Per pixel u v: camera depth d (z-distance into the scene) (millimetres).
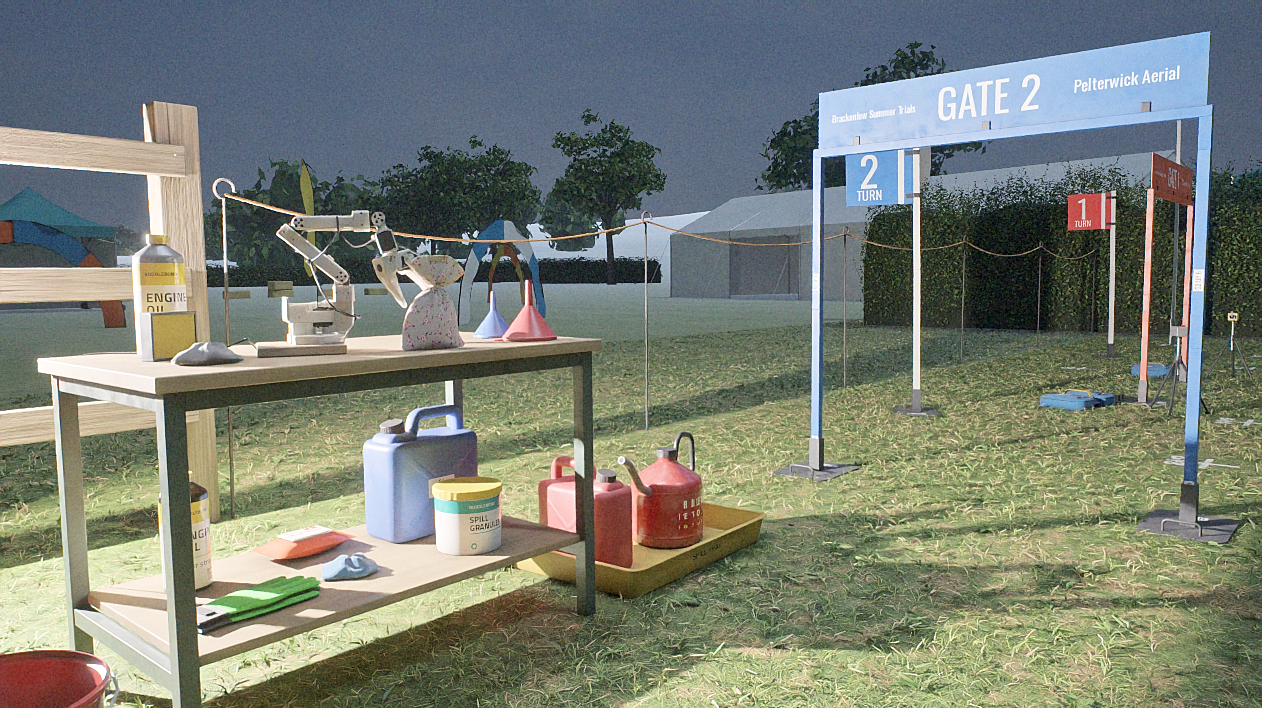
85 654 1162
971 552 2346
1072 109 2686
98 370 1360
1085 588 2073
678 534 2380
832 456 3607
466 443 1981
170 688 1310
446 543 1789
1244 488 3011
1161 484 3048
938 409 4839
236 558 1780
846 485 3112
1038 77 2741
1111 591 2052
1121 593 2038
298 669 1684
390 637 1796
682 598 2035
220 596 1566
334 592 1580
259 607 1484
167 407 1251
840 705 1521
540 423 4394
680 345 9221
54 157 2322
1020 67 2773
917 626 1859
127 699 1570
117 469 3444
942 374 6525
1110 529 2547
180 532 1273
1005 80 2805
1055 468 3278
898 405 4943
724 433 4168
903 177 4658
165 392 1234
